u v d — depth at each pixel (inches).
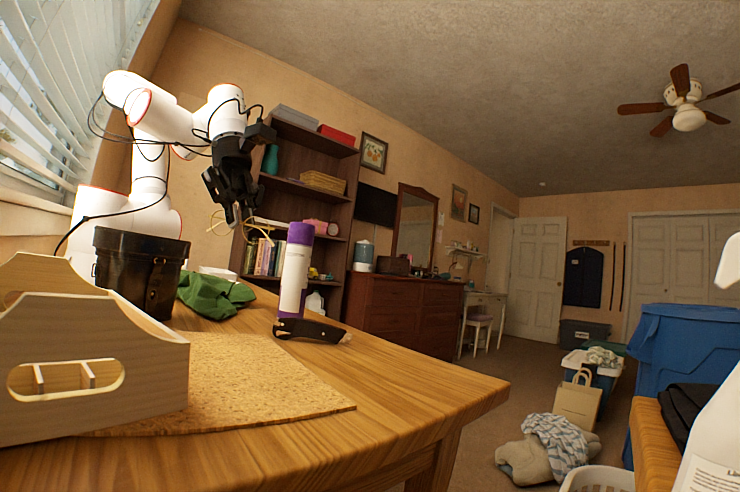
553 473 37.04
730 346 26.96
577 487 22.14
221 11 63.40
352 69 87.60
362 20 66.09
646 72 59.42
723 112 59.97
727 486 3.36
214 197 18.14
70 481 3.75
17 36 10.41
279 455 7.33
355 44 75.63
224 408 9.05
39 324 4.71
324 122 96.26
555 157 125.88
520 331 174.68
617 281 141.54
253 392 10.84
